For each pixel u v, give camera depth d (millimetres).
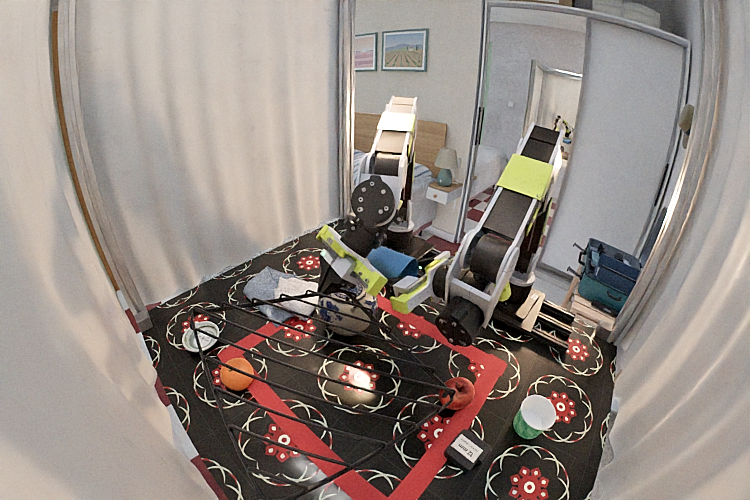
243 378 501
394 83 2325
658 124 1094
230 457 396
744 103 133
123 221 571
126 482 133
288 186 949
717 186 255
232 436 229
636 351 473
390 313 723
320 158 1017
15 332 84
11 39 79
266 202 898
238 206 822
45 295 148
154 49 467
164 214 650
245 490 350
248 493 347
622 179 1425
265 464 395
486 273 348
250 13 586
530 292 725
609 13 1021
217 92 632
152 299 703
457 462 390
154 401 393
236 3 549
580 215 1744
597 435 392
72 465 85
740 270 163
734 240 194
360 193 406
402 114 566
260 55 671
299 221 1025
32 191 166
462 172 2254
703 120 270
